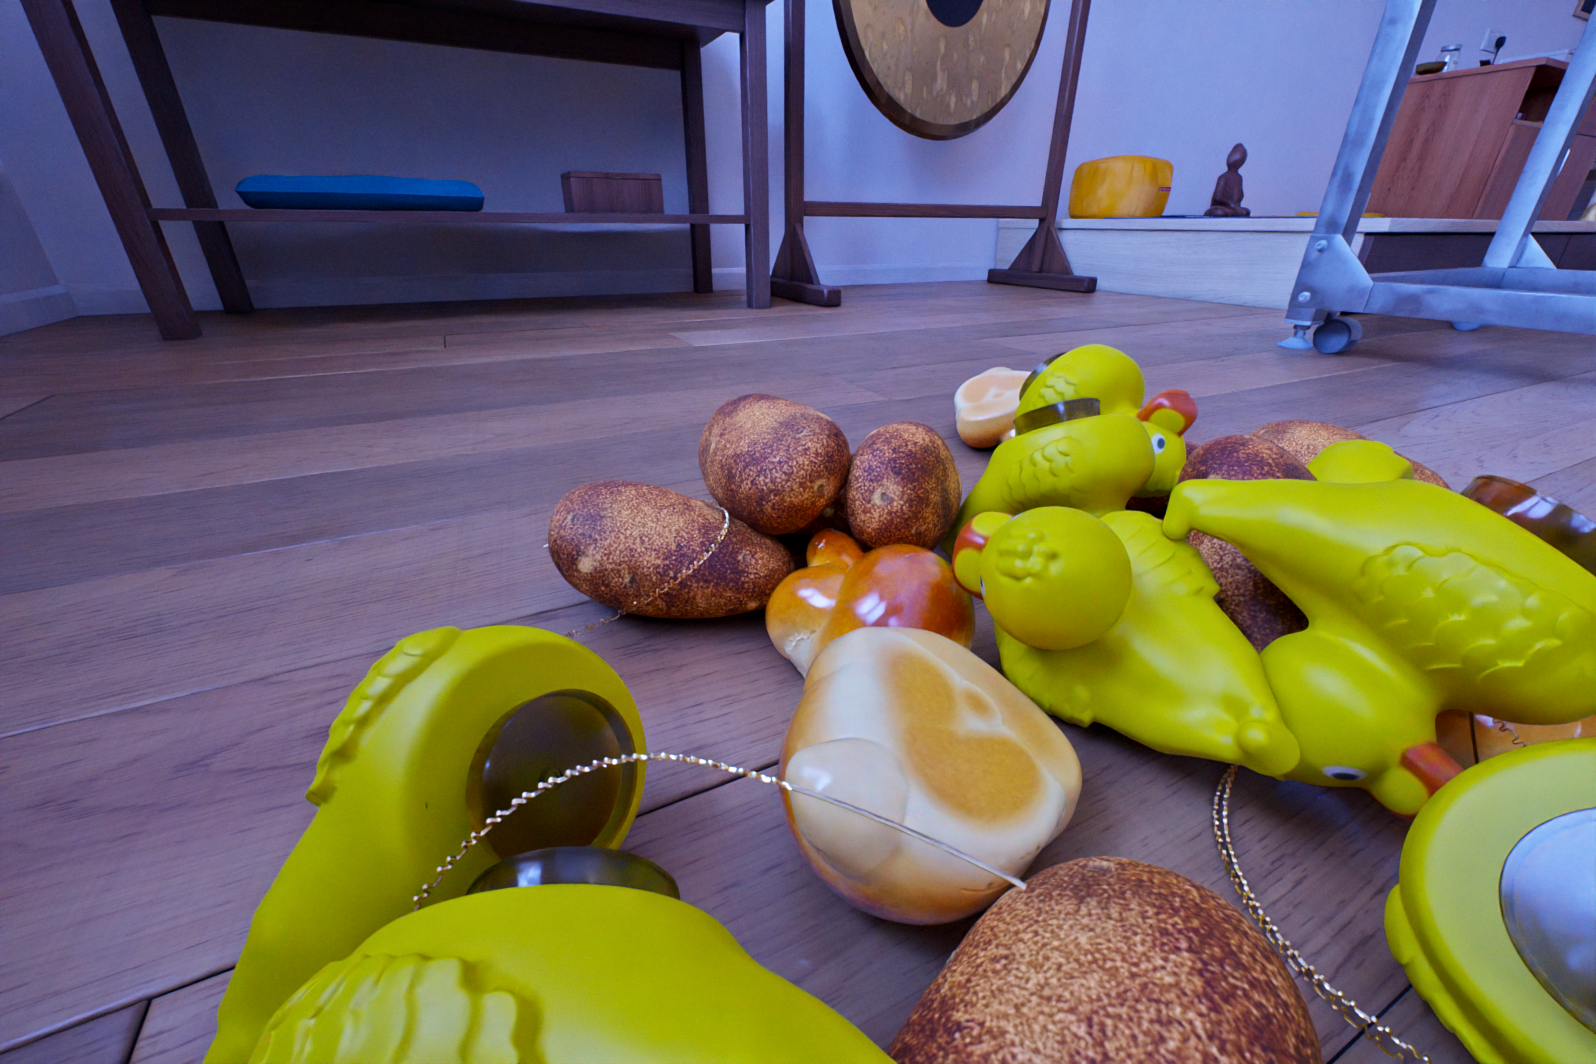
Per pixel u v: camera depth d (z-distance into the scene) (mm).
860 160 2016
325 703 274
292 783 235
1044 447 313
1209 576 238
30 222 1296
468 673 161
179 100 1277
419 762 149
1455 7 3008
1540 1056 127
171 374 854
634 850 211
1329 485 211
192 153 1293
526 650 175
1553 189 3081
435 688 157
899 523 302
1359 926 189
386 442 596
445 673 160
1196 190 2721
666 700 276
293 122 1411
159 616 333
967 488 501
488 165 1597
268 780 236
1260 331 1255
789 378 852
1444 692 191
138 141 1320
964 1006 126
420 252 1604
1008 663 265
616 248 1801
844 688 188
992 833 162
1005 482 330
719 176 1849
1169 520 239
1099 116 2354
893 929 188
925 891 157
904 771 166
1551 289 1219
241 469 530
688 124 1674
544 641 180
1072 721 253
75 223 1325
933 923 167
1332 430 450
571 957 96
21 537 415
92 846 211
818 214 1673
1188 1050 110
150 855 208
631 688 283
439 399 742
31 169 1271
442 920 104
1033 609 213
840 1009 169
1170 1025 114
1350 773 201
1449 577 173
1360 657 202
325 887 145
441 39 1404
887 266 2194
